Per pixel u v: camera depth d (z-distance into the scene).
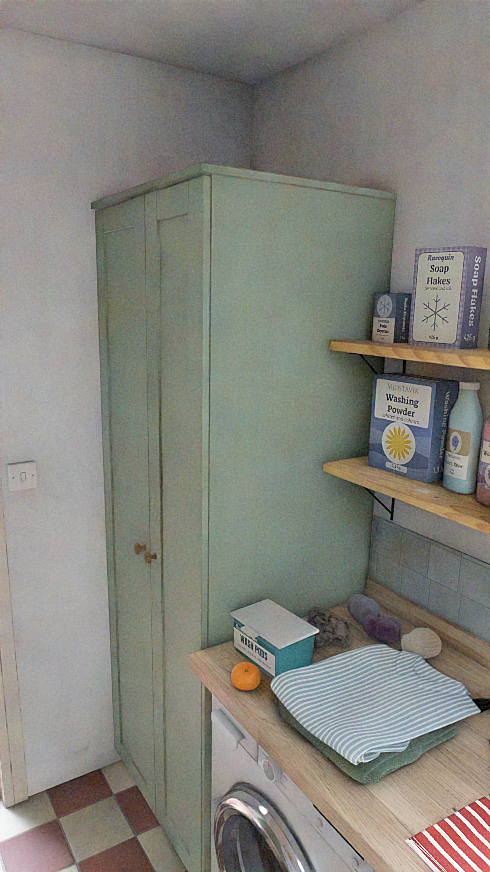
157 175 1.947
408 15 1.484
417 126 1.502
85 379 1.962
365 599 1.691
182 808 1.803
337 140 1.747
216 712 1.505
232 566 1.542
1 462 1.871
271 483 1.554
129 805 2.142
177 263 1.441
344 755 1.096
